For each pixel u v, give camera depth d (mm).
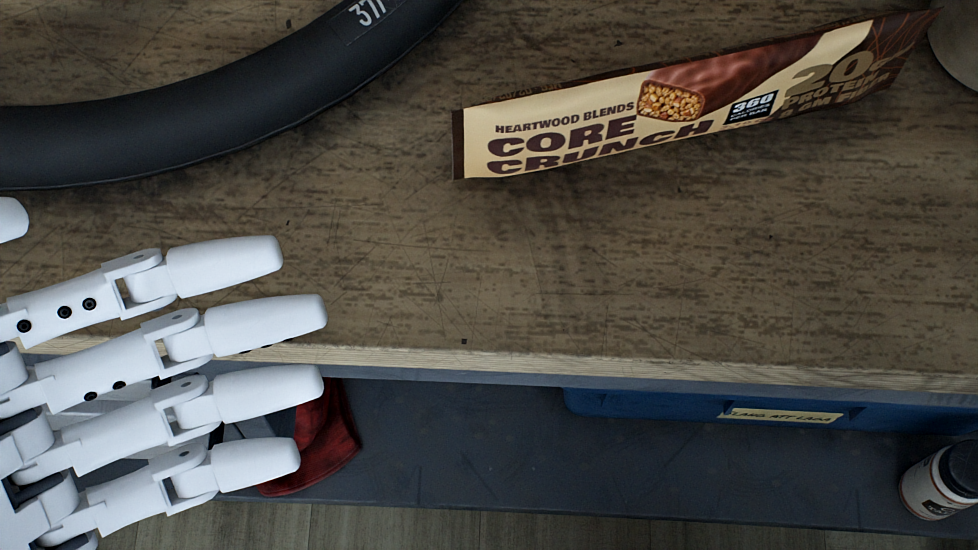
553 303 504
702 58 474
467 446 1176
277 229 515
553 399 1192
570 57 542
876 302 504
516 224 516
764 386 572
